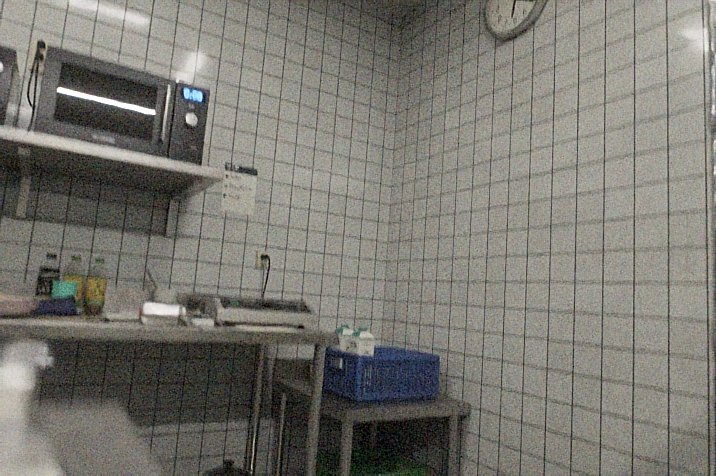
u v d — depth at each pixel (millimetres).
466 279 2067
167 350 1984
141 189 1973
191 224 2066
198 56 2127
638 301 1461
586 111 1688
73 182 1850
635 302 1468
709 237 1324
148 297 1927
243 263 2171
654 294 1425
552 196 1761
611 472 1463
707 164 1350
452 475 1918
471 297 2030
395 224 2541
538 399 1704
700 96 1387
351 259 2458
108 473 294
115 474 293
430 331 2214
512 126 1960
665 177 1440
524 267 1825
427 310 2249
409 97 2578
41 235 1786
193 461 2006
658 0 1523
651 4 1540
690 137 1396
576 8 1774
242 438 2117
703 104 1377
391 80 2662
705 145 1360
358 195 2504
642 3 1566
